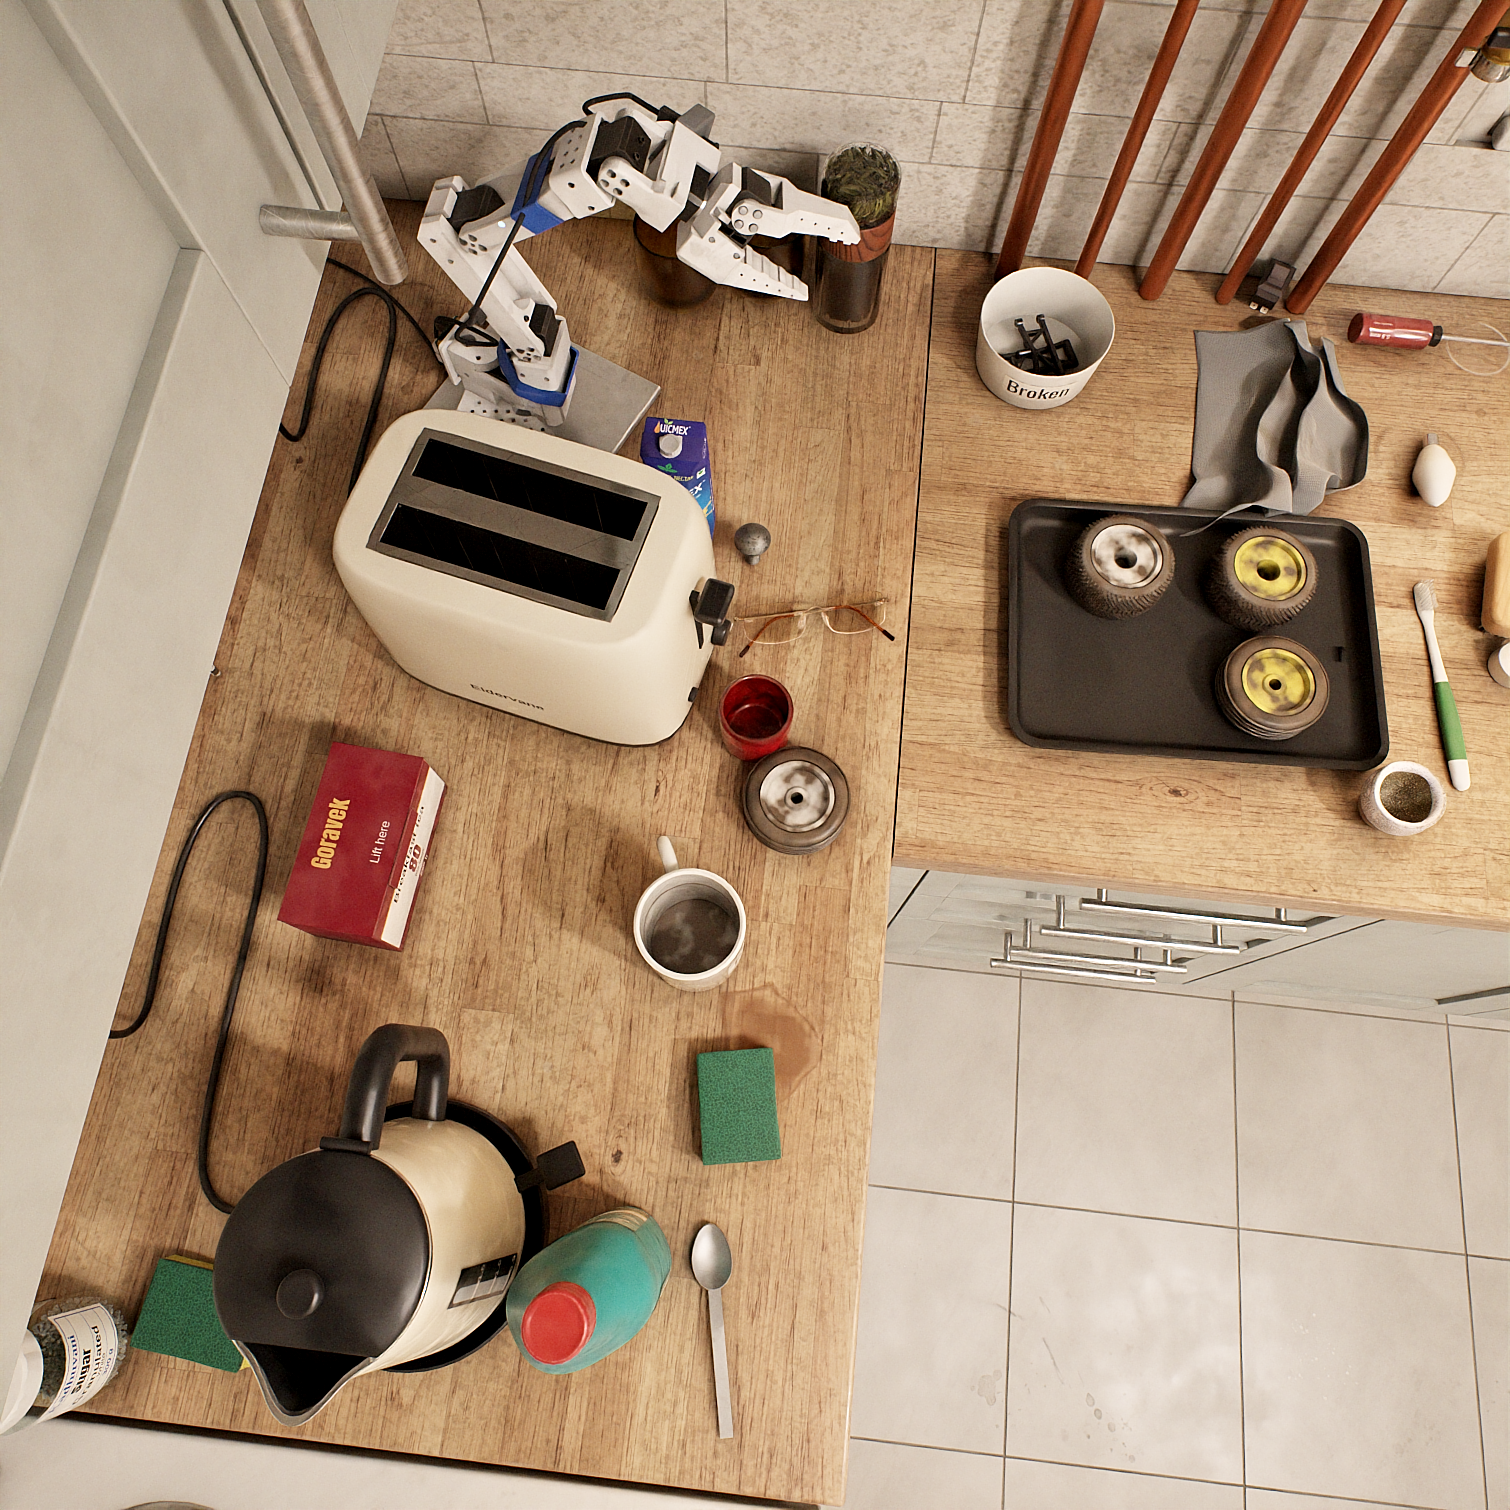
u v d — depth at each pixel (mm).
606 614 771
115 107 301
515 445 814
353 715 951
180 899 902
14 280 281
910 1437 1583
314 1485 773
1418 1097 1728
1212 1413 1594
